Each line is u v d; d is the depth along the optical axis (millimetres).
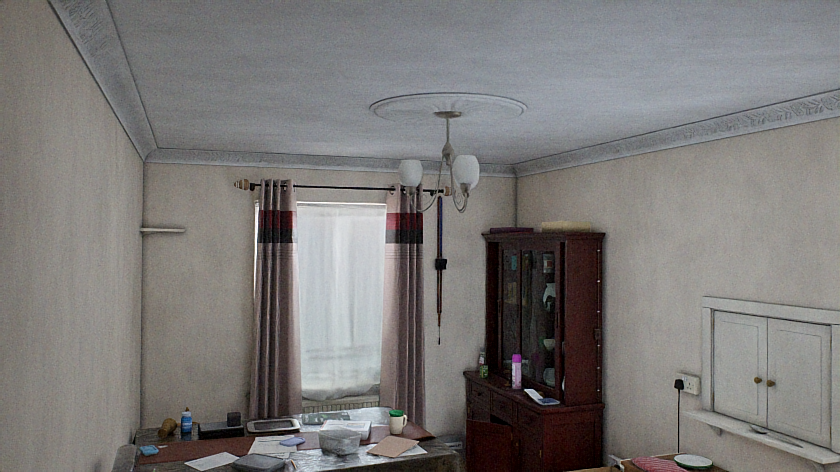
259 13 1803
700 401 3447
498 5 1731
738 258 3220
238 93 2793
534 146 4303
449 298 5225
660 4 1714
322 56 2223
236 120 3427
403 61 2280
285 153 4727
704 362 3405
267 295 4570
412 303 4936
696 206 3493
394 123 3490
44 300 1469
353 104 3008
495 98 2813
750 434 2974
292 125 3569
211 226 4645
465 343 5265
